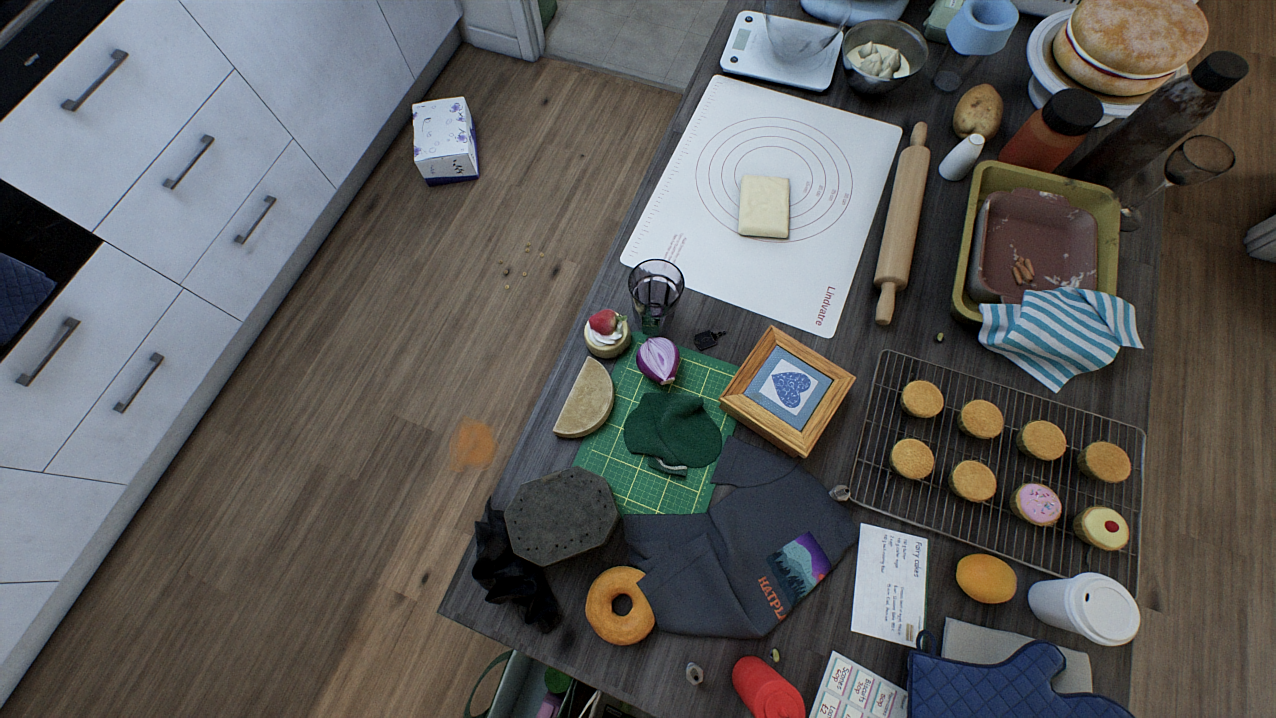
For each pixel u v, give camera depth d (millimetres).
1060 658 669
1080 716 644
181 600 1632
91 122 1226
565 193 2117
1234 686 1449
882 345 870
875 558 756
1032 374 841
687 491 796
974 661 697
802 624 730
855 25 1015
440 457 1758
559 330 1905
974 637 706
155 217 1423
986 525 766
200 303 1625
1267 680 1451
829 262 927
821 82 1047
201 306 1631
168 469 1780
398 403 1831
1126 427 793
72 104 1166
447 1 2175
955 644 701
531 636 738
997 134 1012
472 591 761
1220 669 1464
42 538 1434
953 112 1034
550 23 2462
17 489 1339
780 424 764
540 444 833
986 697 655
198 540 1693
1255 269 1885
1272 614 1506
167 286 1515
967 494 738
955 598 734
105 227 1323
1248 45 2252
